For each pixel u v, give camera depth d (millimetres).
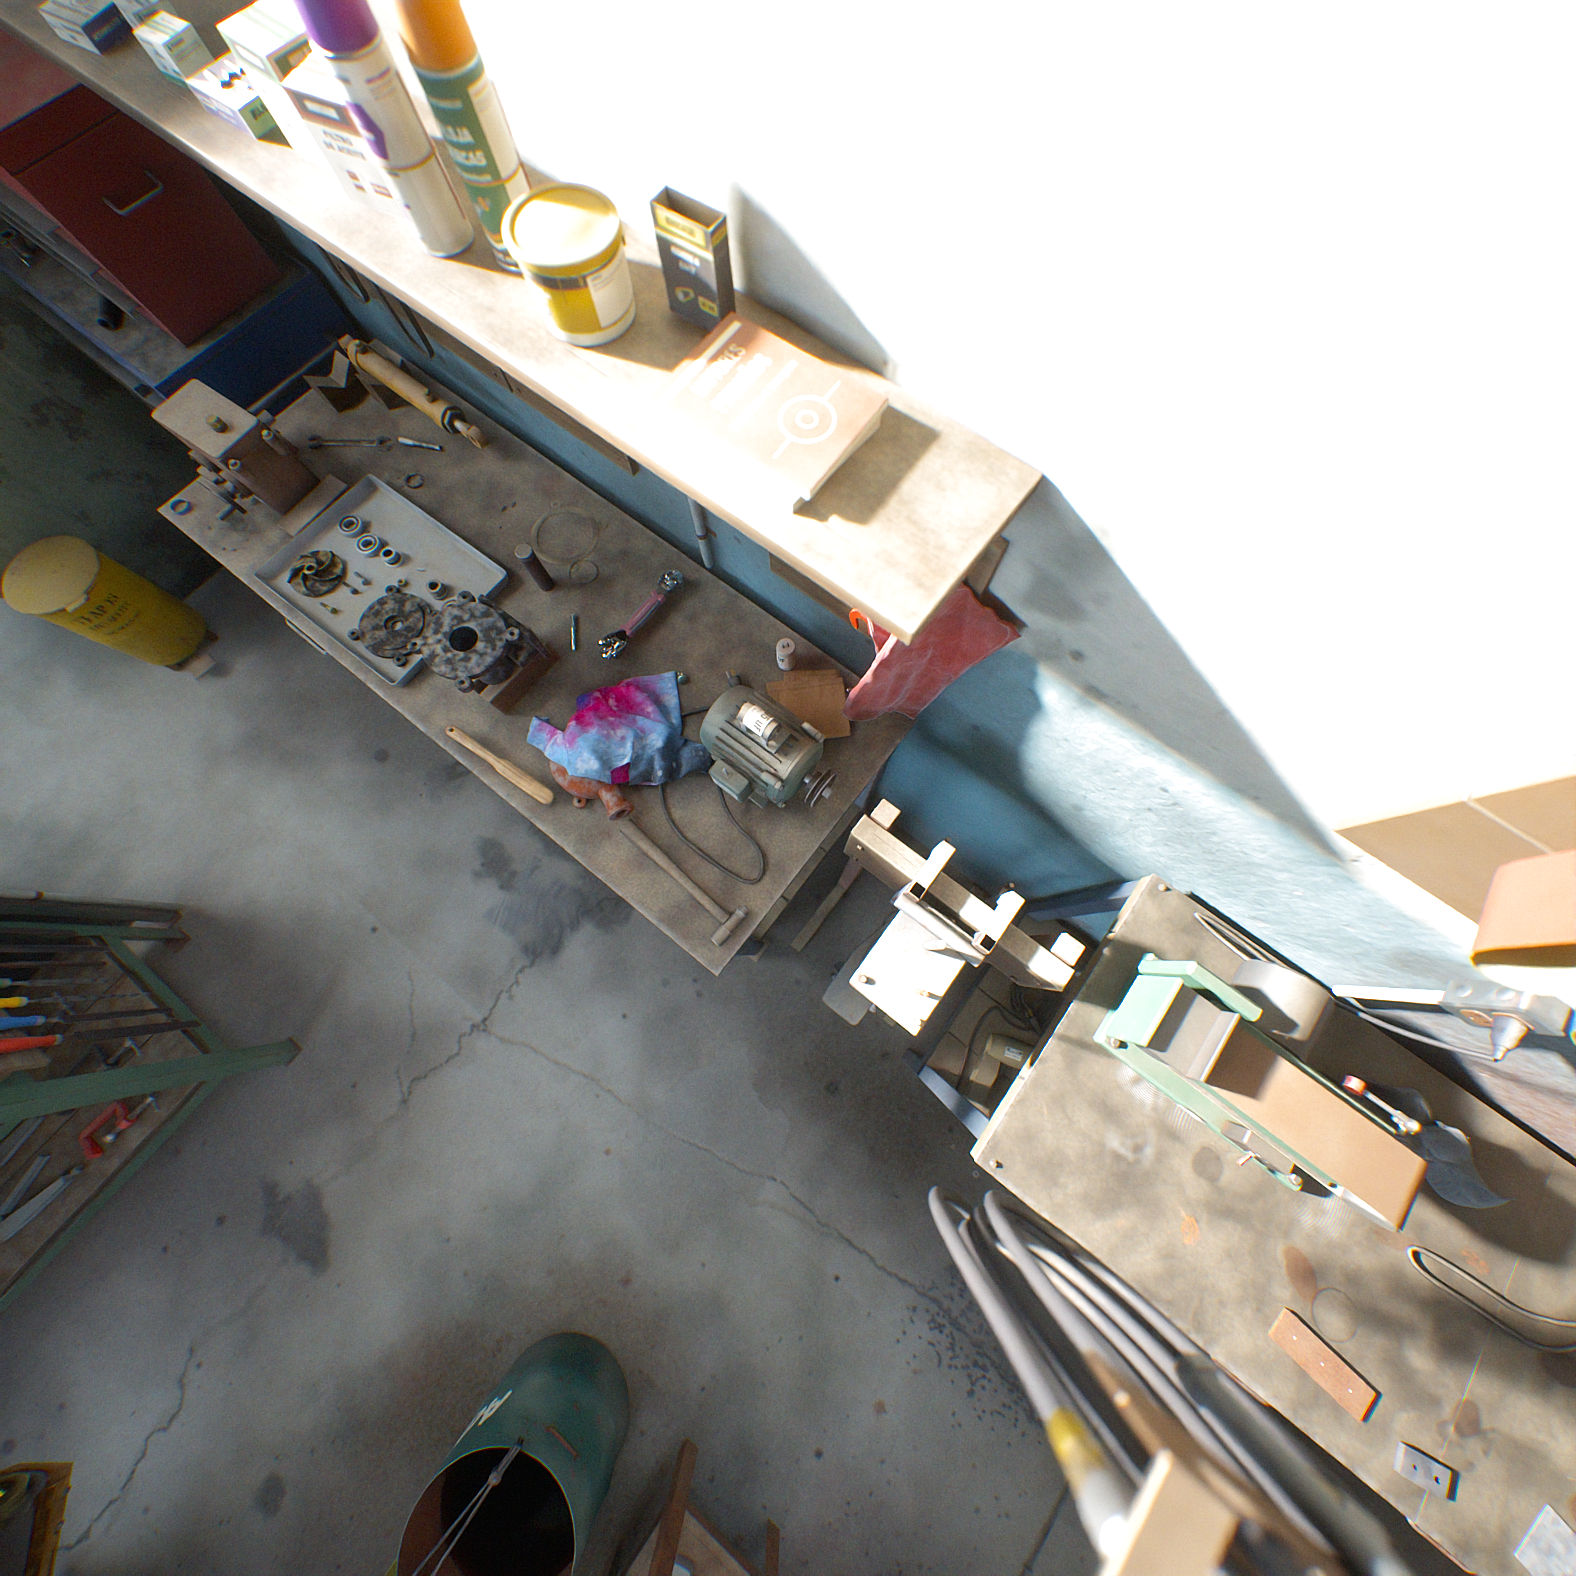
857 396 603
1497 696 509
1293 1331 893
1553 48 275
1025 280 487
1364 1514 334
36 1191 1484
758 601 1305
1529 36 276
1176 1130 967
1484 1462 859
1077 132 398
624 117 598
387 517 1298
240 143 726
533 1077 1804
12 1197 1466
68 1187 1487
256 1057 1672
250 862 1963
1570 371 346
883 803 1001
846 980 1443
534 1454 1251
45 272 1378
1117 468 562
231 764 2050
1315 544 505
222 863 1961
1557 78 280
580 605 1251
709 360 613
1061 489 617
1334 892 848
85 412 1741
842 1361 1627
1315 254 373
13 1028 1227
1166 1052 816
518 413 1324
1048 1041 1001
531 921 1923
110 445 1821
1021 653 870
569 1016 1850
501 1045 1826
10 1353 1613
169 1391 1595
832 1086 1806
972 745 1200
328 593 1248
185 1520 1526
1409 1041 1036
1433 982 867
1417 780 622
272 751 2063
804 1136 1770
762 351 617
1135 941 1044
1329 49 313
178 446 1946
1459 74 295
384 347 1426
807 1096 1798
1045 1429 1593
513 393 1260
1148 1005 851
